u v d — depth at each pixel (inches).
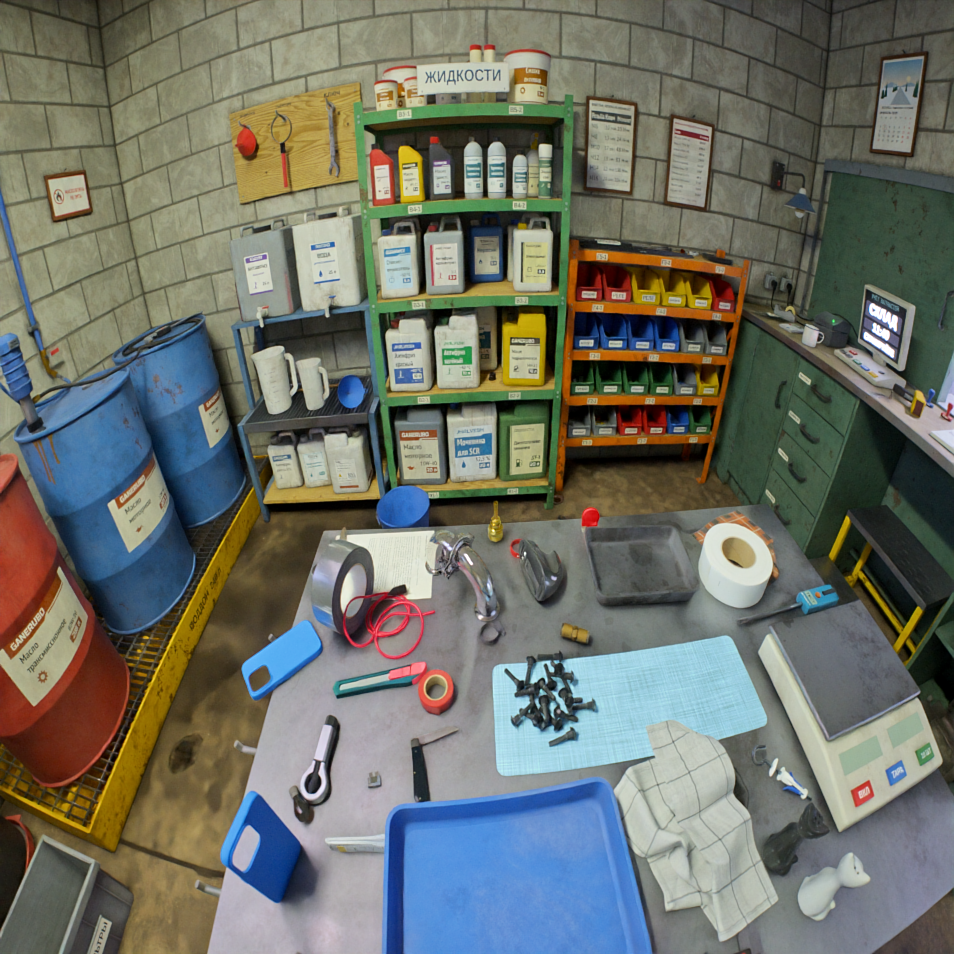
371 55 63.94
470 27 62.83
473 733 22.37
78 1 42.11
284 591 75.97
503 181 63.88
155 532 58.56
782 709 21.43
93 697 40.72
